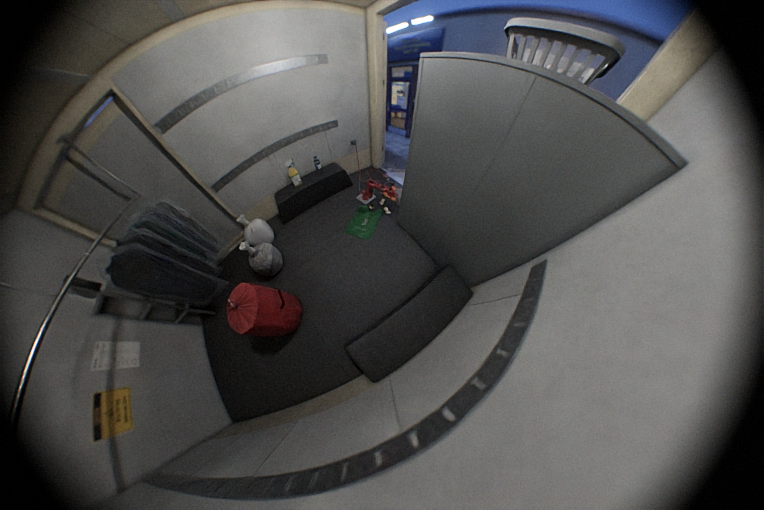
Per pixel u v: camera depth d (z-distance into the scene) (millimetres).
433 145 483
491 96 162
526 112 121
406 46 1083
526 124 143
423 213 862
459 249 747
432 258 1067
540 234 274
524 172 237
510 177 292
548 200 204
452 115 312
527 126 144
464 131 326
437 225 811
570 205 141
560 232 198
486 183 393
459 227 661
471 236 616
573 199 127
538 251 302
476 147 334
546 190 197
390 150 3137
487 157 324
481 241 570
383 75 653
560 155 111
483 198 444
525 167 225
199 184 529
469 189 481
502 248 469
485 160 338
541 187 208
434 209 754
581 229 127
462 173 462
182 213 419
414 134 515
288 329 723
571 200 134
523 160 218
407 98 2526
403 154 3019
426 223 895
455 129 348
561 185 146
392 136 3778
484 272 638
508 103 142
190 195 505
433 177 614
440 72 200
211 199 701
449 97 261
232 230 1089
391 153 3038
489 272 603
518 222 346
